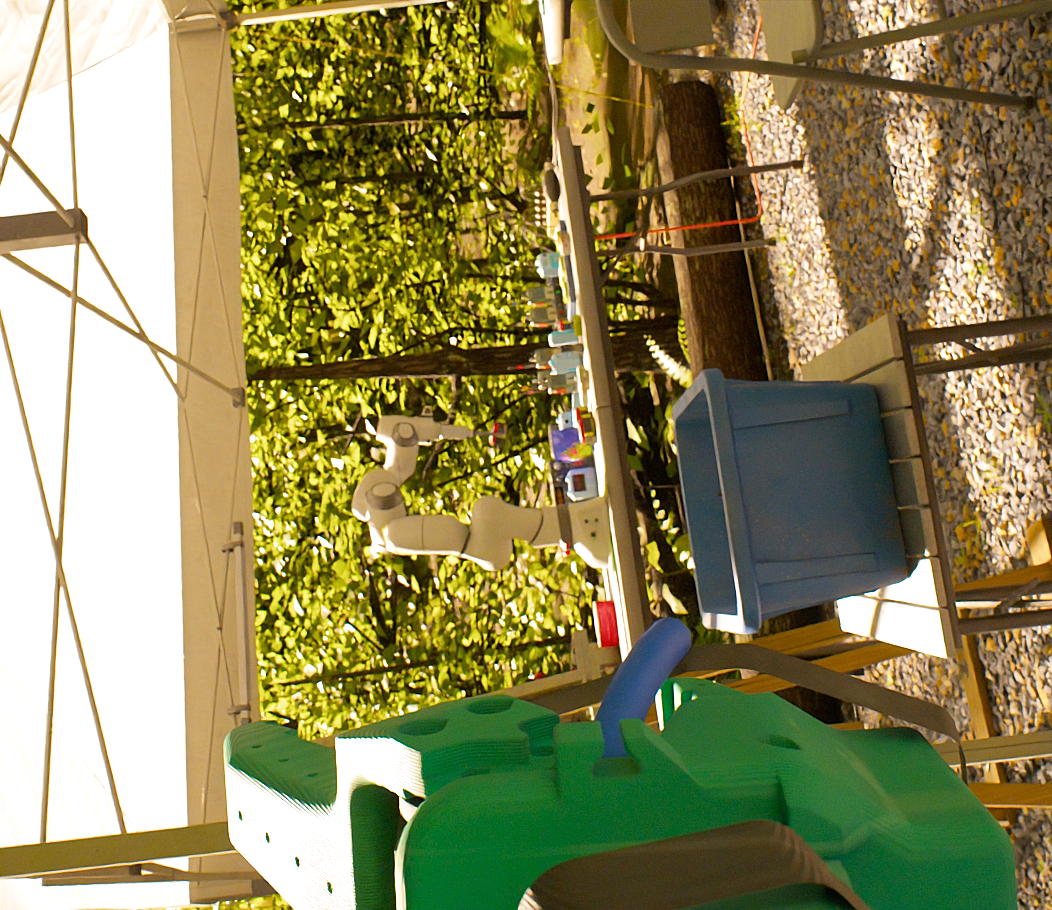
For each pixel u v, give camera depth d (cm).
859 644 399.8
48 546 434.2
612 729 16.8
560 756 15.5
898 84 250.2
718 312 552.0
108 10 517.4
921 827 15.7
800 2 239.0
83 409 462.1
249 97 1888.2
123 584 456.6
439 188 1272.6
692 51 655.3
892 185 364.5
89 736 428.1
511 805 15.6
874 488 204.9
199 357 515.7
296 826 19.7
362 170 2734.1
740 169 458.6
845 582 201.6
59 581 332.7
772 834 12.1
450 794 15.7
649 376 835.5
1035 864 316.5
